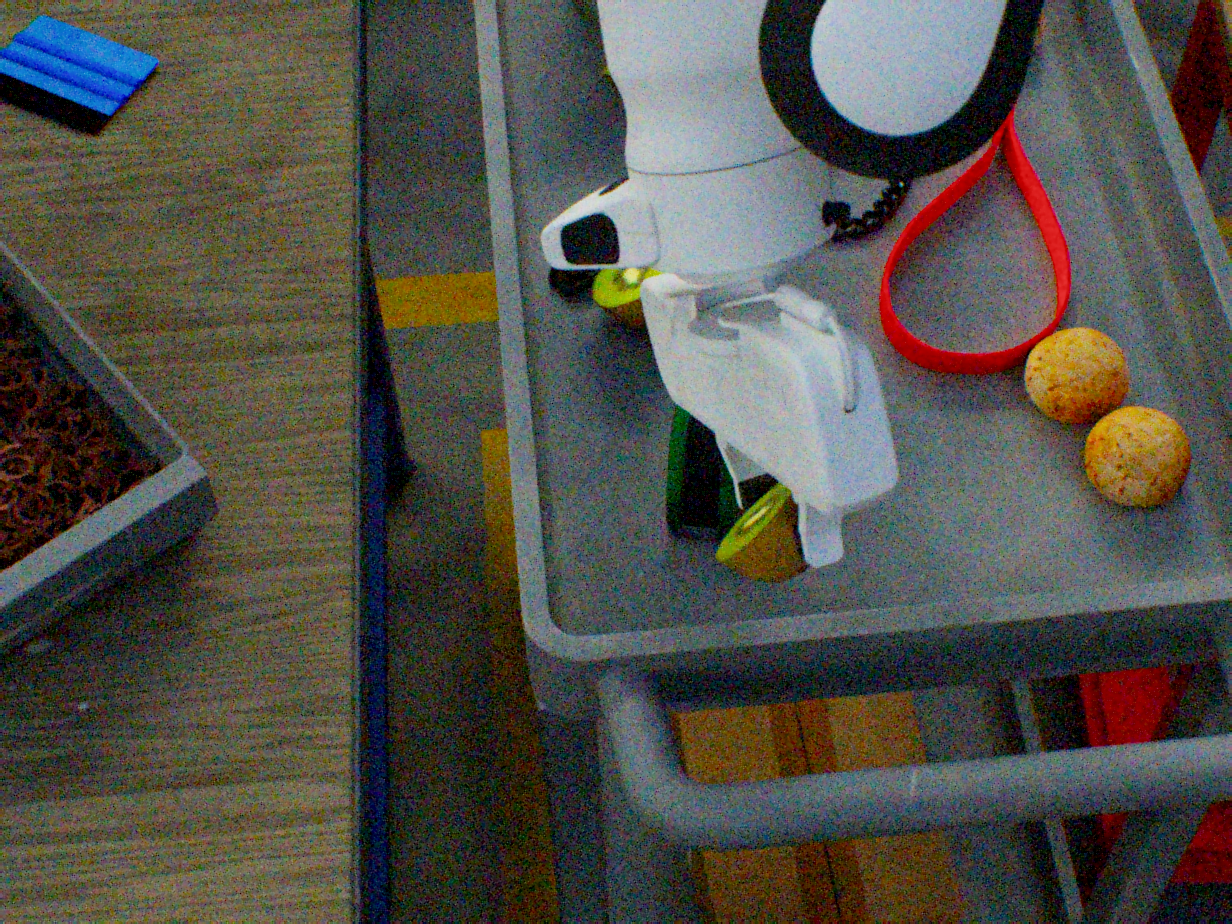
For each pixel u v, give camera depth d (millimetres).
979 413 1094
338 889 915
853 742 1553
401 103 2369
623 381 1113
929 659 974
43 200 1185
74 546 955
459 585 1955
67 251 1159
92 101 1230
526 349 1120
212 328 1121
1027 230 1176
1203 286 1094
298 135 1214
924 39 685
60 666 990
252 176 1193
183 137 1215
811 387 790
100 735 966
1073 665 995
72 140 1215
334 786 947
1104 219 1180
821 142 724
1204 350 1101
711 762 1546
